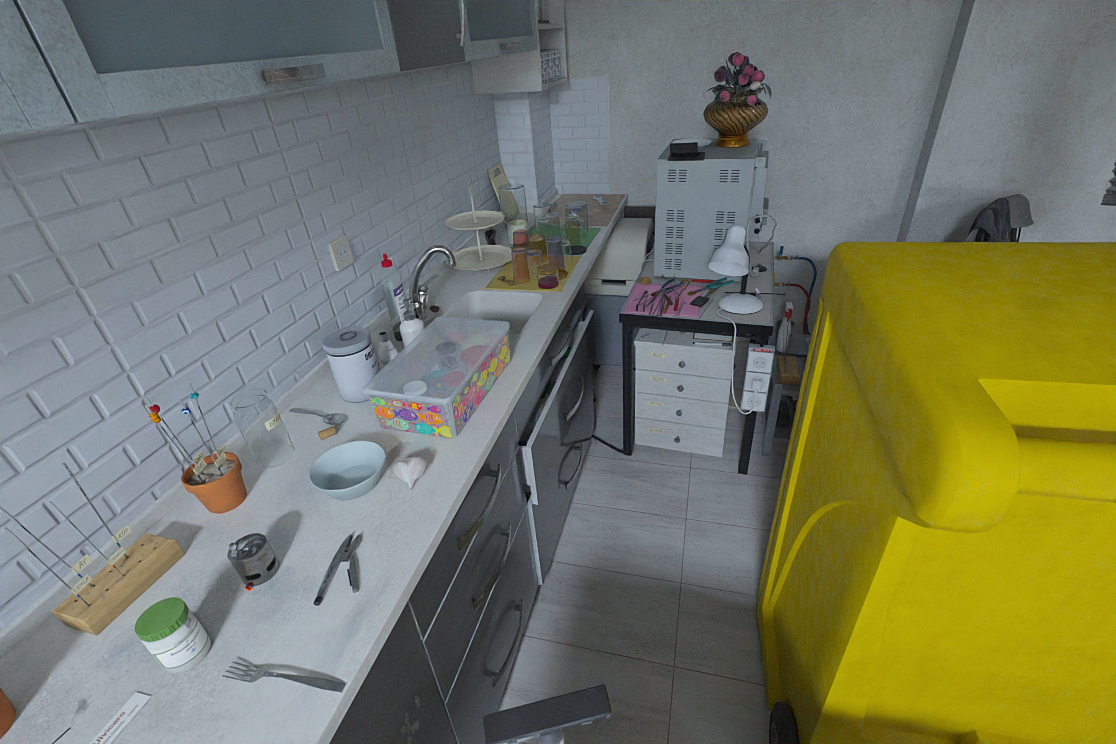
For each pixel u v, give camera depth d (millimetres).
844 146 2699
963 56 2301
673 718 1575
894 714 1143
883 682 1090
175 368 1150
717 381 2235
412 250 2025
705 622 1818
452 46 1559
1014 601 899
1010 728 1091
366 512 1109
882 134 2635
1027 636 939
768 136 2756
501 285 2063
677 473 2425
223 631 901
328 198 1562
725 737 1526
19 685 847
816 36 2495
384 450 1274
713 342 2196
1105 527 785
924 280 939
